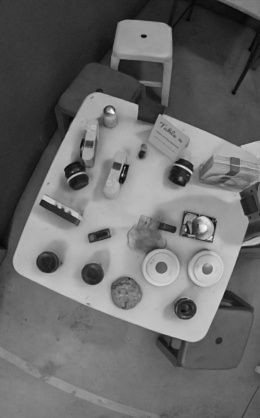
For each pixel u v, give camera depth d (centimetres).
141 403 135.3
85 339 141.3
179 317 70.1
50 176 80.0
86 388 136.4
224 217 79.0
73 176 73.9
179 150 75.5
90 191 79.5
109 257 77.0
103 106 83.4
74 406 134.0
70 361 139.0
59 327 142.0
